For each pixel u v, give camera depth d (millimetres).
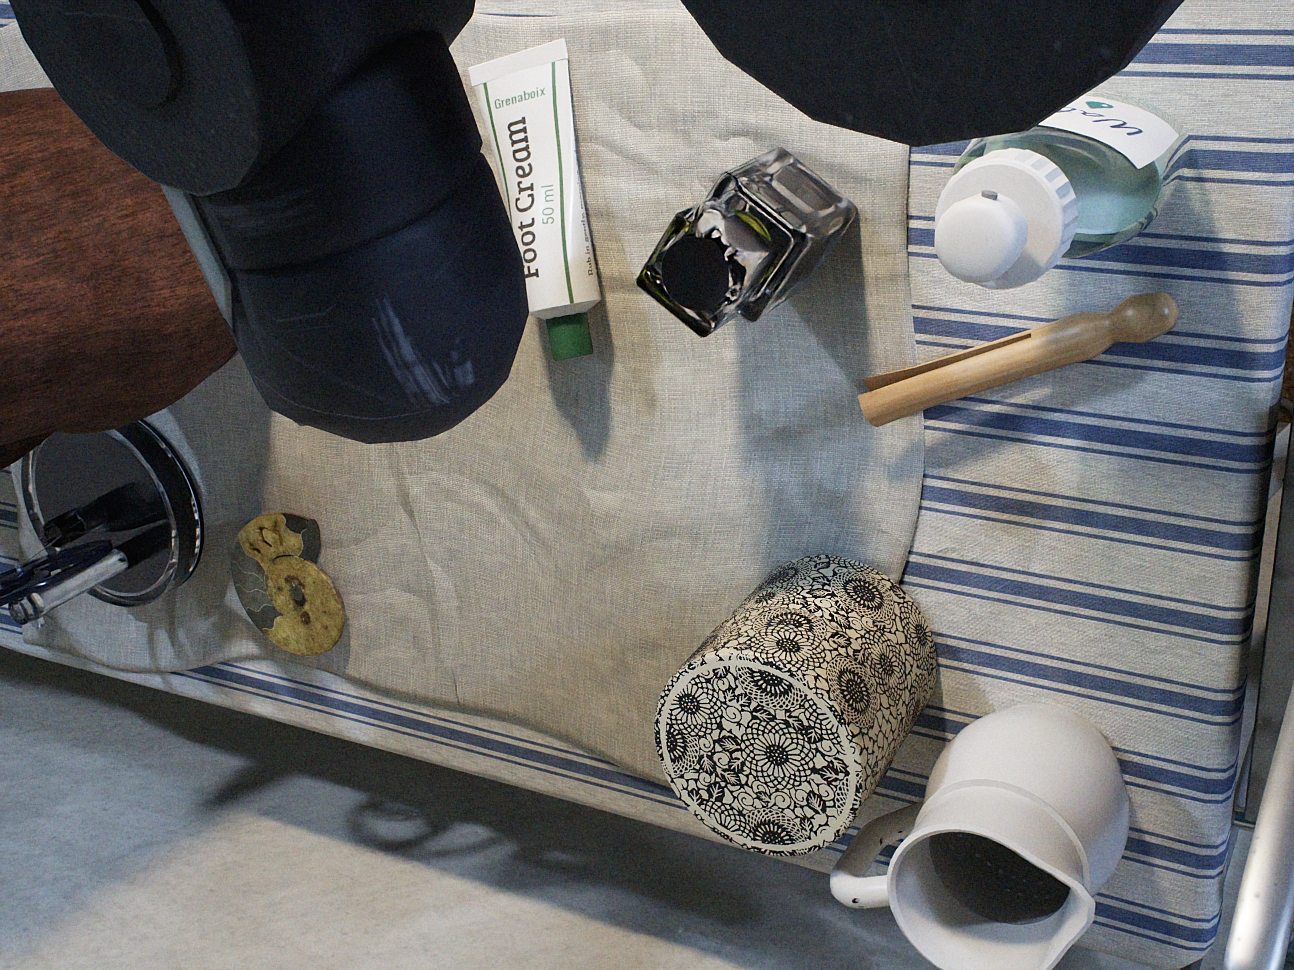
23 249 547
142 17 81
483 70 585
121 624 789
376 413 95
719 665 525
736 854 812
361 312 91
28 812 869
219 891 797
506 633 675
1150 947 580
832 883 539
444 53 92
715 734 536
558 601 656
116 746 930
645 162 569
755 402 581
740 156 551
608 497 624
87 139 581
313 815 856
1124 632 544
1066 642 555
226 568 742
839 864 547
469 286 94
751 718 526
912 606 573
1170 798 557
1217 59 471
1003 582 559
